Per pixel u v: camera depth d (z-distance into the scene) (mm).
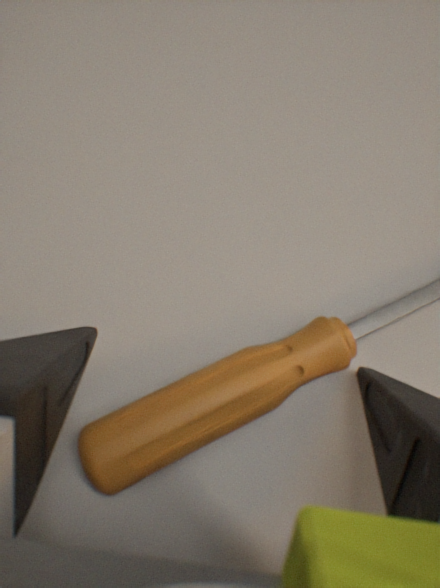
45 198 169
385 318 146
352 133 181
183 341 154
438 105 186
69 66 189
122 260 162
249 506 138
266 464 142
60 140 177
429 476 96
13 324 154
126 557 72
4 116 180
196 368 151
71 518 136
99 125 180
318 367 137
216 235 166
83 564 70
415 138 181
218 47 193
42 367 100
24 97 183
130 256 163
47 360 105
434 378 152
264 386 131
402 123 183
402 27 199
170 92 186
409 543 65
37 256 162
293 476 141
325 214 170
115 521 136
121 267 162
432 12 202
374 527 67
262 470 141
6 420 84
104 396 147
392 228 169
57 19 196
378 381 131
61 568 69
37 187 171
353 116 184
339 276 162
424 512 96
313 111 184
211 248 165
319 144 179
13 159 174
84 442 123
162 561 72
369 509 139
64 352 113
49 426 107
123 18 197
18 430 87
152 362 151
